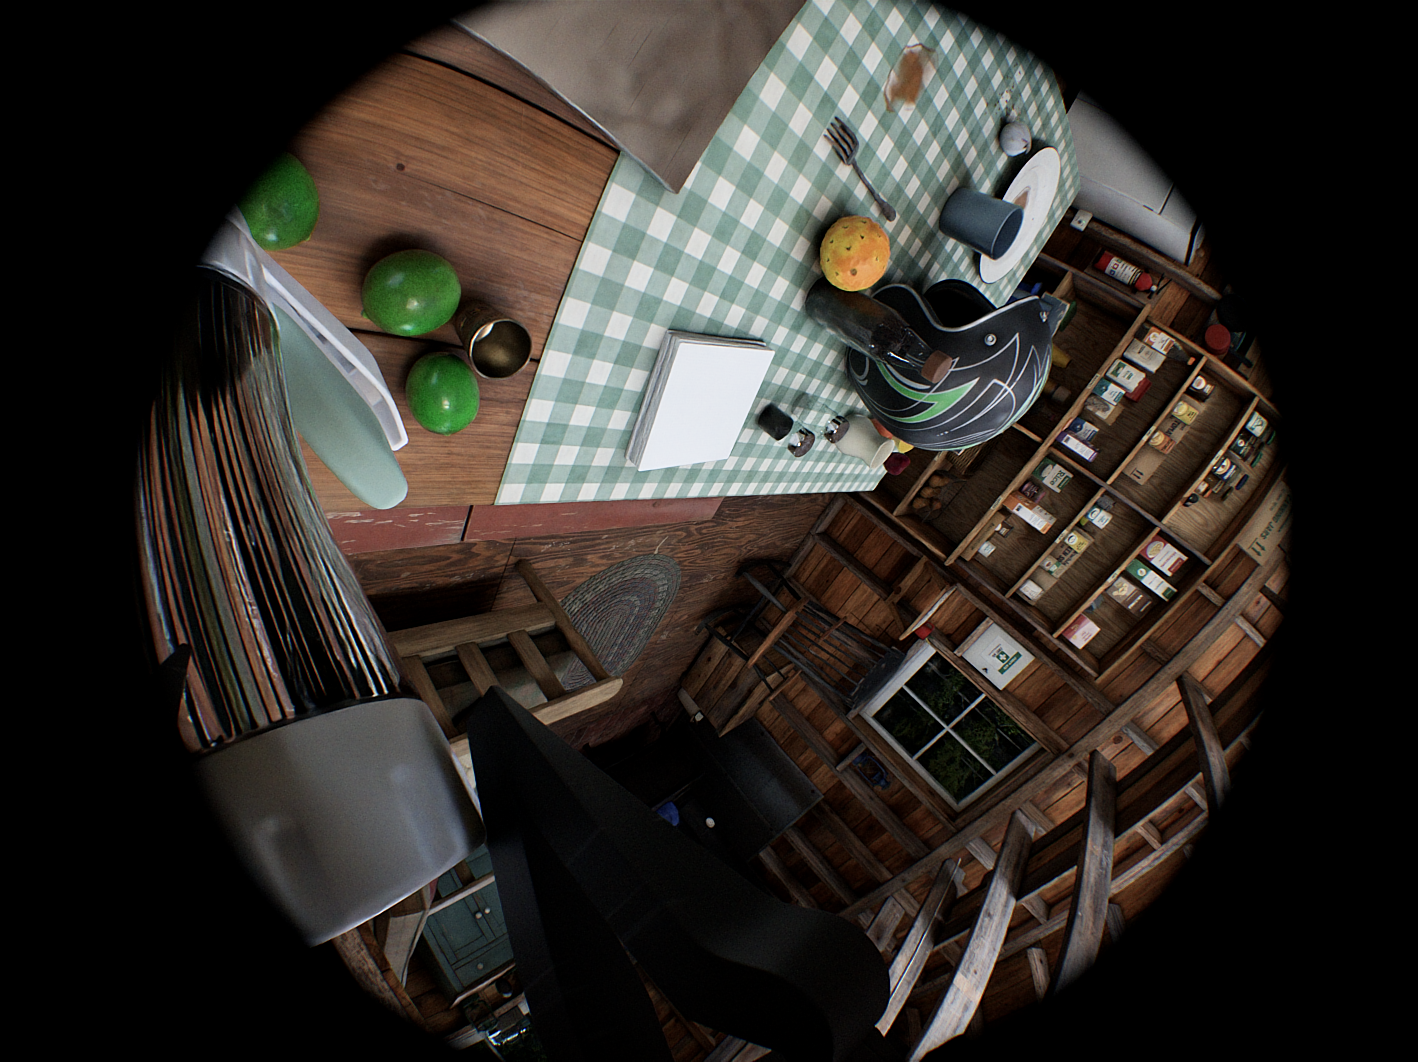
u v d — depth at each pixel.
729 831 4.193
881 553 3.374
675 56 0.324
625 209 0.403
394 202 0.294
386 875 0.058
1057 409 2.527
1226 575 2.189
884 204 0.590
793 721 3.750
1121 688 2.538
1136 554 2.142
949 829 3.047
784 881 3.926
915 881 3.356
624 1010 0.070
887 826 3.317
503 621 1.502
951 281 0.774
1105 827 1.926
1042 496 2.516
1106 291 2.043
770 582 3.062
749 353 0.592
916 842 3.288
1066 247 2.522
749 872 3.288
